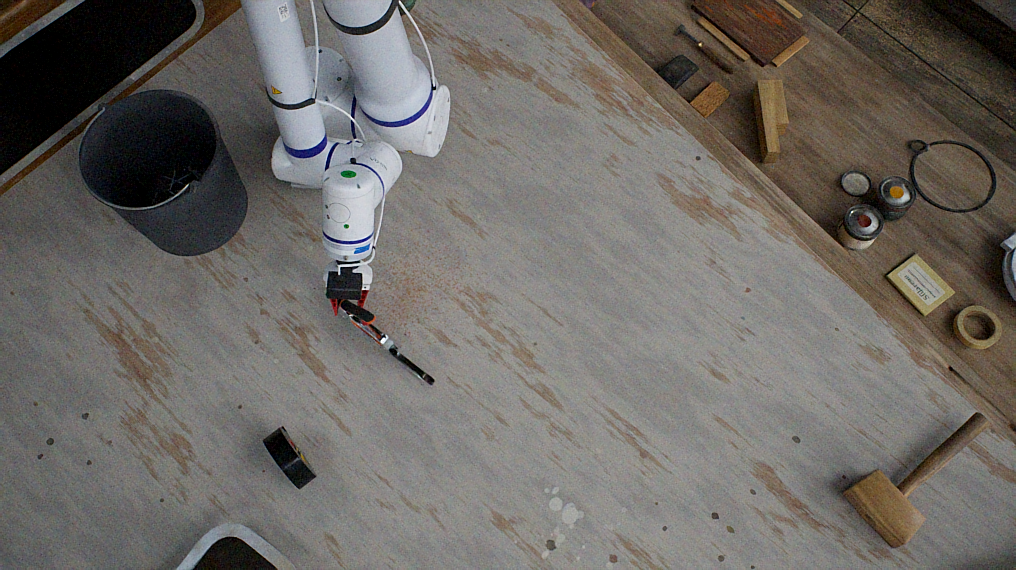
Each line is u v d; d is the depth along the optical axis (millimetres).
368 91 1677
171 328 1923
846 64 2555
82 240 2017
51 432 1837
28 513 1771
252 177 2071
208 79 2188
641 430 1804
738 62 2569
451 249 1981
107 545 1741
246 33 2242
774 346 1872
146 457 1810
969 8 3384
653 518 1733
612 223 1997
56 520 1764
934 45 3456
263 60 1506
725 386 1836
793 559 1695
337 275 1665
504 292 1935
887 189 2302
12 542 1749
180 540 1741
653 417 1814
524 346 1884
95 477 1796
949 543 1701
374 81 1621
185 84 2184
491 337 1894
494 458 1789
